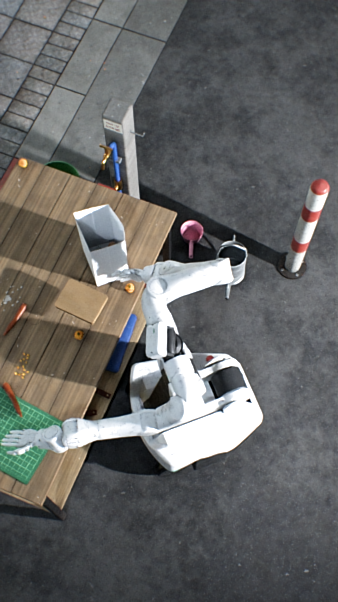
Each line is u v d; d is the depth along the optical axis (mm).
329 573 3654
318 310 4182
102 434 2884
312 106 4712
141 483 3821
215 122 4670
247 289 4233
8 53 4886
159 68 4831
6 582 3645
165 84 4783
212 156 4574
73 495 3800
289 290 4230
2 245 3472
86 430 2875
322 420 3943
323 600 3608
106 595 3620
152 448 3532
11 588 3634
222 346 4103
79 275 3412
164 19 4984
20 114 4702
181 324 4153
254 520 3749
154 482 3823
